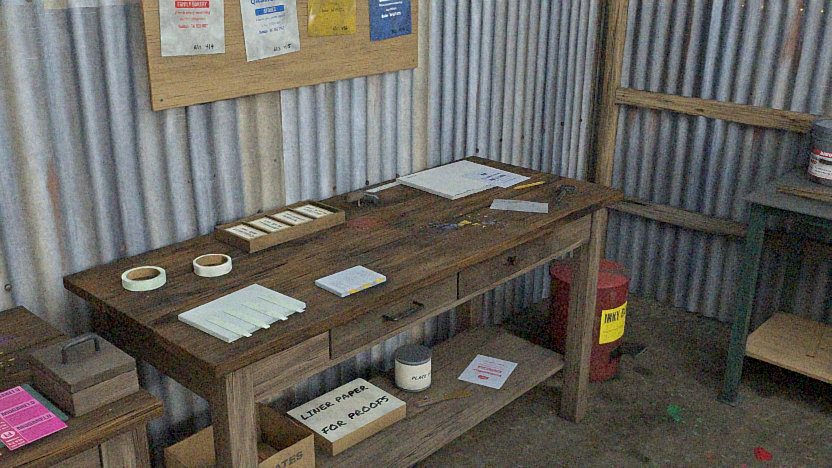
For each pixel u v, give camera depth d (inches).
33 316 74.95
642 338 141.24
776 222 137.07
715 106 136.54
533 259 97.82
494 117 130.89
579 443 112.37
